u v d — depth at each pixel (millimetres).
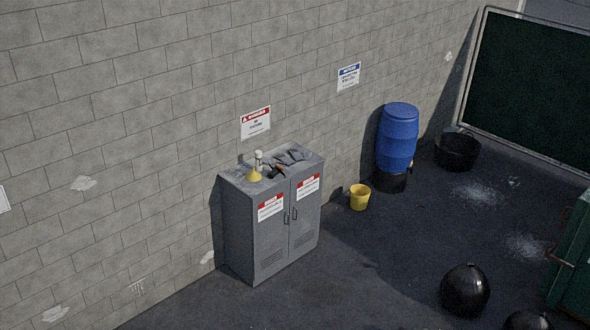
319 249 5405
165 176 4135
